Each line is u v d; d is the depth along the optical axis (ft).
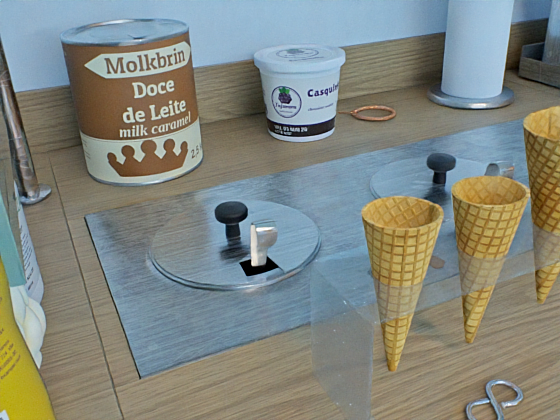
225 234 1.953
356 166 2.500
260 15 3.025
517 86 3.499
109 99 2.245
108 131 2.311
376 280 1.198
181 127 2.407
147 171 2.391
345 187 2.319
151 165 2.385
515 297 1.653
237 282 1.701
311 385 1.377
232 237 1.935
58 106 2.741
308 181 2.381
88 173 2.534
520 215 1.206
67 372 1.445
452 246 1.896
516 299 1.644
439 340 1.502
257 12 3.012
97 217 2.163
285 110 2.717
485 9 2.964
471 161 2.428
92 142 2.376
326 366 1.432
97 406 1.342
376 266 1.171
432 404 1.312
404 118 3.053
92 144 2.382
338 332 1.544
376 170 2.456
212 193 2.312
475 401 1.297
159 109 2.305
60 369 1.455
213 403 1.338
